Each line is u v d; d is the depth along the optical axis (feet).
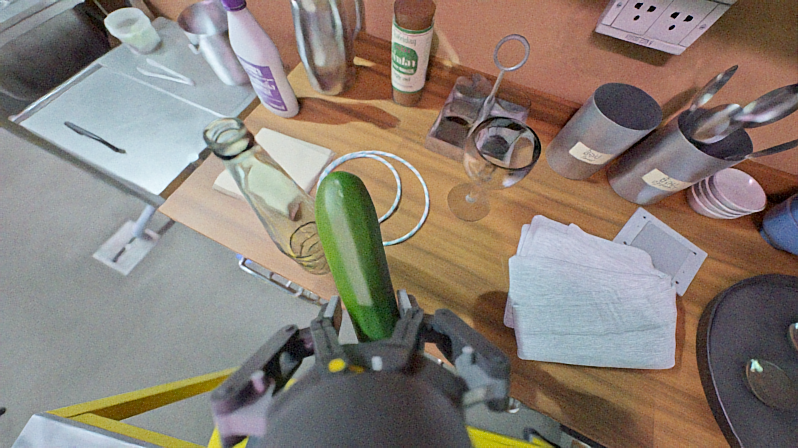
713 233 1.410
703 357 1.114
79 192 4.715
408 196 1.454
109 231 4.427
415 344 0.425
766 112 1.112
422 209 1.423
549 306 1.089
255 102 2.212
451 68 1.680
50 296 3.976
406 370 0.353
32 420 1.250
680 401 1.086
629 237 1.374
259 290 4.094
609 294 1.117
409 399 0.230
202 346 3.753
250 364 0.405
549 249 1.227
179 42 2.451
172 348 3.732
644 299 1.091
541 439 3.144
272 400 0.338
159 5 2.575
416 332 0.439
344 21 1.434
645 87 1.404
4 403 3.420
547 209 1.444
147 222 4.140
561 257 1.209
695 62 1.238
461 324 0.478
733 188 1.401
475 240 1.357
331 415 0.209
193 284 4.105
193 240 4.401
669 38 1.126
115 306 3.942
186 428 3.363
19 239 4.329
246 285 4.120
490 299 1.236
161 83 2.224
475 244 1.348
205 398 3.499
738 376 1.117
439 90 1.808
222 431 0.342
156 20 2.579
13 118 2.026
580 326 1.060
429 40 1.377
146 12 2.583
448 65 1.674
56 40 2.241
